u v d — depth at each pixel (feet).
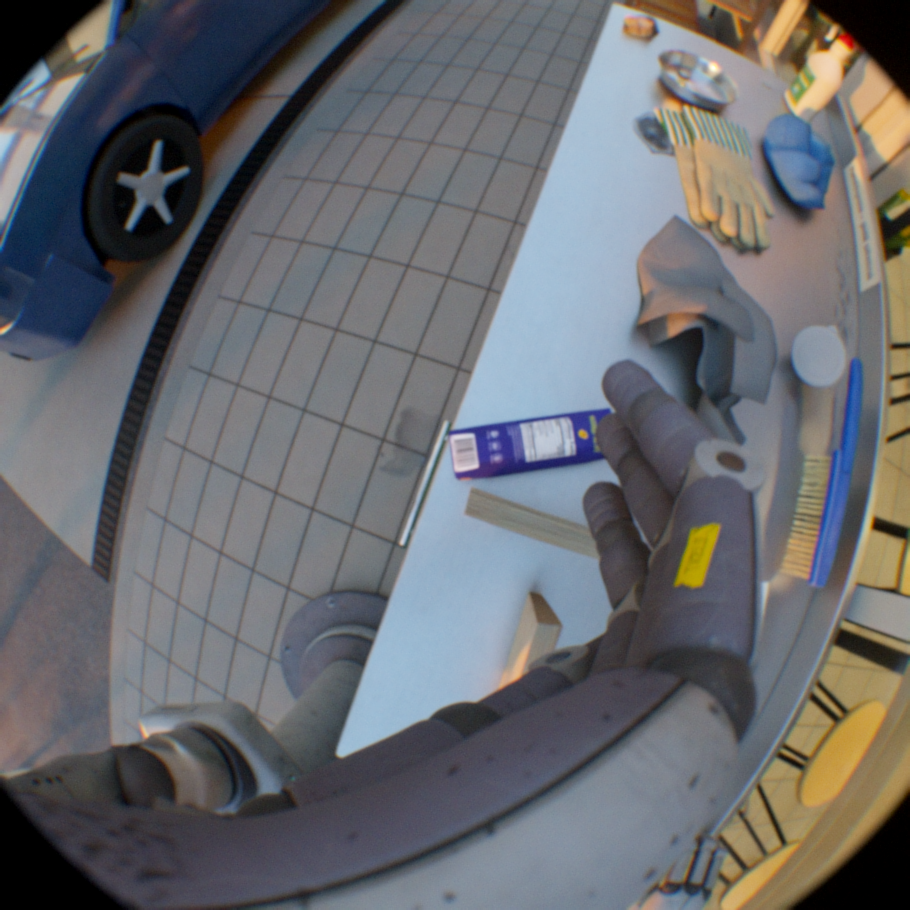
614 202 1.519
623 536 0.411
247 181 4.710
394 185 4.554
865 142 1.393
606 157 1.538
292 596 4.263
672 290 1.344
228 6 2.722
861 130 1.331
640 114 1.551
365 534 4.269
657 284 1.426
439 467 1.480
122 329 4.662
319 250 4.537
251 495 4.367
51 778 0.569
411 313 4.411
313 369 4.427
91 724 4.282
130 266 4.746
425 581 1.453
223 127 4.865
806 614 1.344
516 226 4.427
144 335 4.621
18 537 4.595
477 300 4.383
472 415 1.486
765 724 1.248
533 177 4.469
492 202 4.466
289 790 0.188
